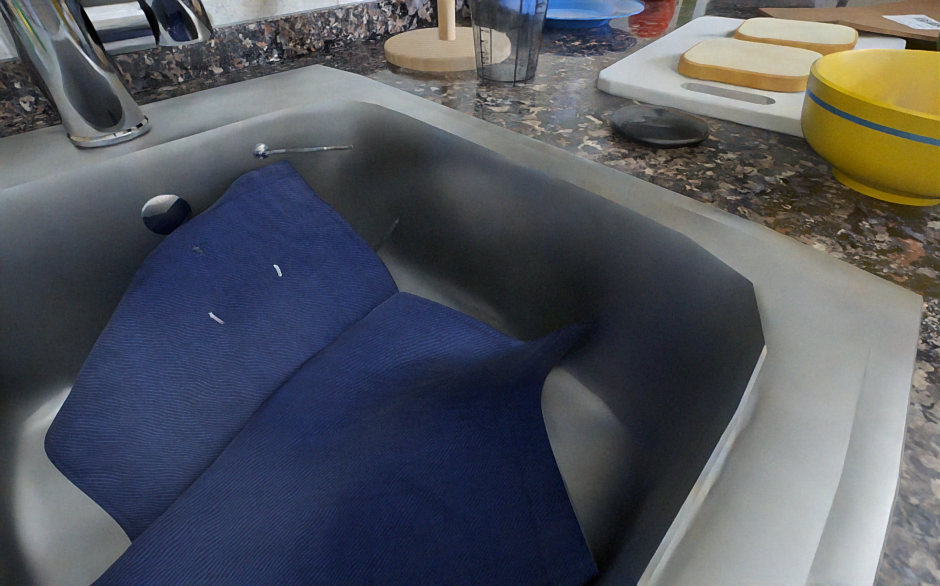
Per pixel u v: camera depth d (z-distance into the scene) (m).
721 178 0.260
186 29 0.302
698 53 0.380
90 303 0.306
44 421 0.301
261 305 0.274
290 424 0.237
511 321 0.345
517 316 0.339
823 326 0.166
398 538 0.247
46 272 0.281
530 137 0.307
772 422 0.136
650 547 0.113
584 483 0.273
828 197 0.242
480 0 0.344
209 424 0.250
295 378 0.243
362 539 0.247
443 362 0.241
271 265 0.290
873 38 0.453
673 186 0.253
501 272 0.329
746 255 0.199
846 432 0.133
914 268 0.195
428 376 0.251
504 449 0.285
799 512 0.116
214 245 0.290
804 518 0.115
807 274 0.189
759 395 0.144
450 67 0.426
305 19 0.466
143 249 0.315
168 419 0.249
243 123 0.327
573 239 0.263
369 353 0.241
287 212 0.310
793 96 0.329
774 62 0.356
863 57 0.264
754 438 0.132
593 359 0.296
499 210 0.299
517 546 0.230
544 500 0.255
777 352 0.157
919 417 0.140
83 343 0.314
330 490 0.253
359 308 0.279
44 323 0.292
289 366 0.255
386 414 0.262
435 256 0.388
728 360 0.181
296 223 0.307
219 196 0.337
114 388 0.250
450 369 0.248
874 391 0.143
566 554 0.216
